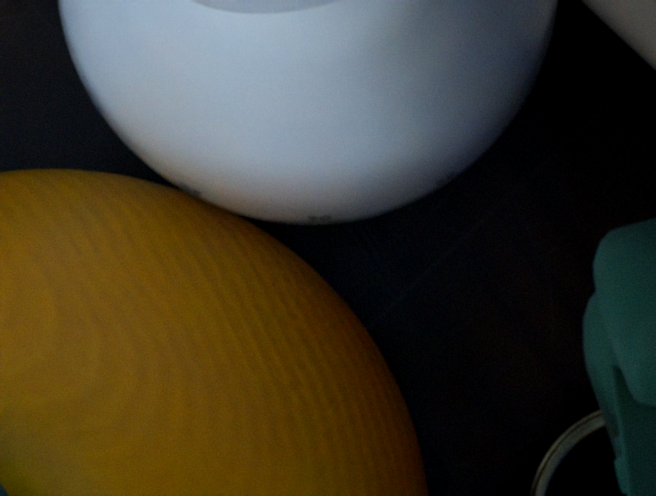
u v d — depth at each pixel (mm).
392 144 187
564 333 248
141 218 208
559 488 246
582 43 246
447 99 185
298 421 197
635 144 246
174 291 199
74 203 209
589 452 245
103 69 195
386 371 217
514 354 249
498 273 248
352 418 204
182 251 205
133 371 191
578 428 242
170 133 193
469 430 250
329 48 171
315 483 196
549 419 249
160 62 183
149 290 198
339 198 199
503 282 248
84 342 192
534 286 248
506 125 207
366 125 183
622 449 136
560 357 248
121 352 192
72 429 187
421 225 249
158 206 212
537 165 247
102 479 185
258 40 171
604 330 143
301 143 185
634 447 136
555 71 246
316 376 202
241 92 179
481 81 187
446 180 208
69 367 190
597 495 246
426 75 179
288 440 196
